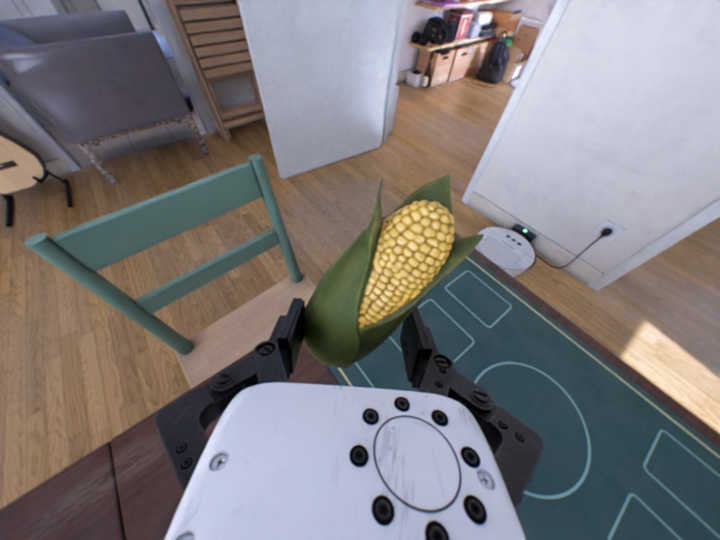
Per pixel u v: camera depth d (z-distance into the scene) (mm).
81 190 1685
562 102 1083
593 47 941
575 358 369
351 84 1598
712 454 305
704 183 887
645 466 296
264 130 2228
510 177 1405
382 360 360
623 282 1362
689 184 914
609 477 290
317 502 67
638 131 951
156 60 1467
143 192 1690
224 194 479
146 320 512
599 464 296
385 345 373
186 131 2180
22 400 959
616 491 282
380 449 80
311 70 1417
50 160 1698
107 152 1958
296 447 79
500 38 3142
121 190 1696
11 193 1648
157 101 1580
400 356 364
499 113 2565
